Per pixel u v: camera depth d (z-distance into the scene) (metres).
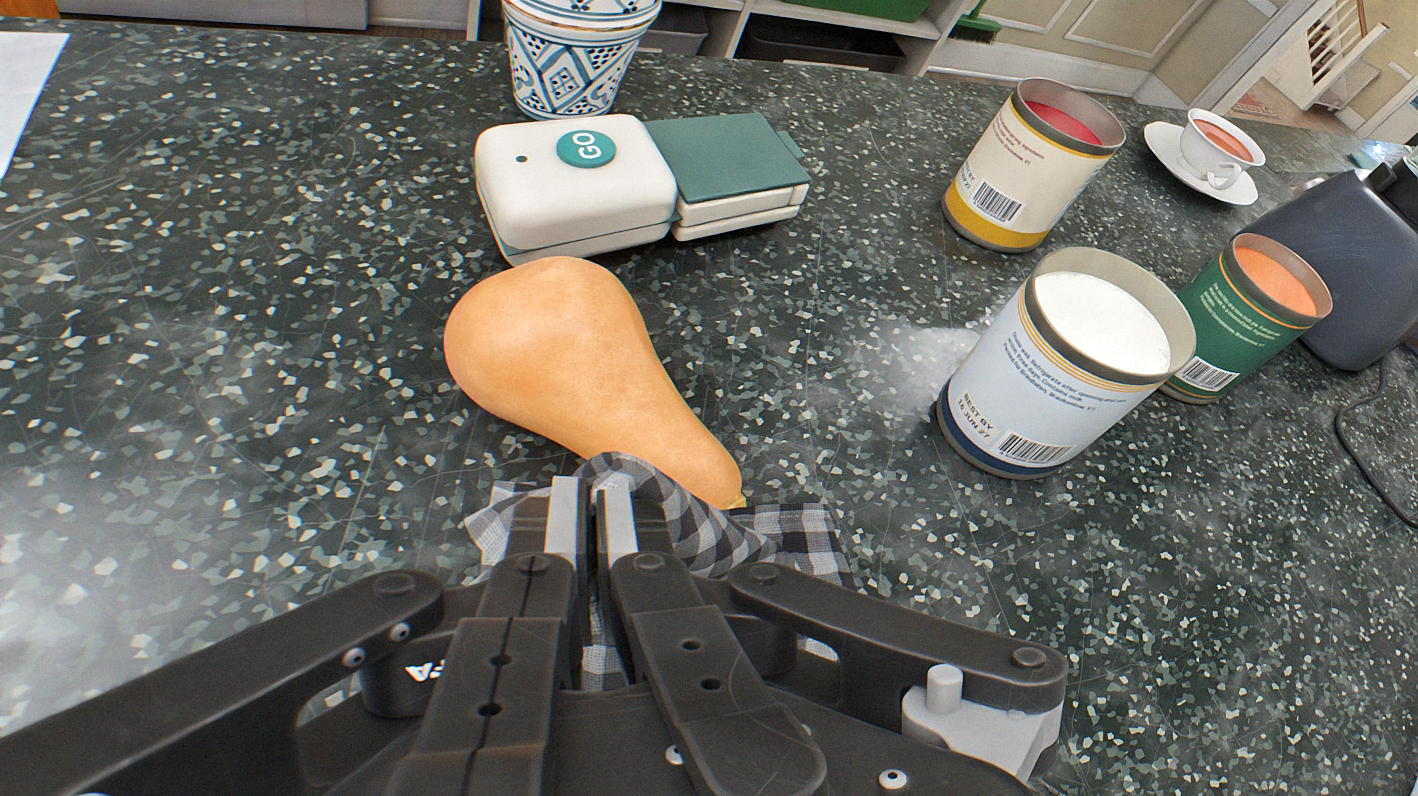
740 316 0.224
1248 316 0.343
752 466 0.182
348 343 0.090
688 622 0.052
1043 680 0.071
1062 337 0.212
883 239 0.320
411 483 0.087
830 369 0.239
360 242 0.106
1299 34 3.040
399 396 0.097
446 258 0.133
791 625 0.068
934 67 2.192
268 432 0.059
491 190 0.133
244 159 0.077
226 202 0.069
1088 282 0.273
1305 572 0.321
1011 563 0.225
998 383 0.230
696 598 0.061
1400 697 0.275
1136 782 0.170
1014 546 0.232
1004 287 0.359
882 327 0.277
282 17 0.432
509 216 0.133
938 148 0.419
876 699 0.067
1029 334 0.219
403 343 0.106
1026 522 0.246
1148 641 0.231
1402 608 0.339
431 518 0.086
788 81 0.356
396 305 0.109
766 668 0.067
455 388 0.114
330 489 0.067
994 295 0.348
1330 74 5.796
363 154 0.118
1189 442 0.355
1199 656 0.238
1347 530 0.373
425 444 0.096
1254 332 0.348
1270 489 0.364
